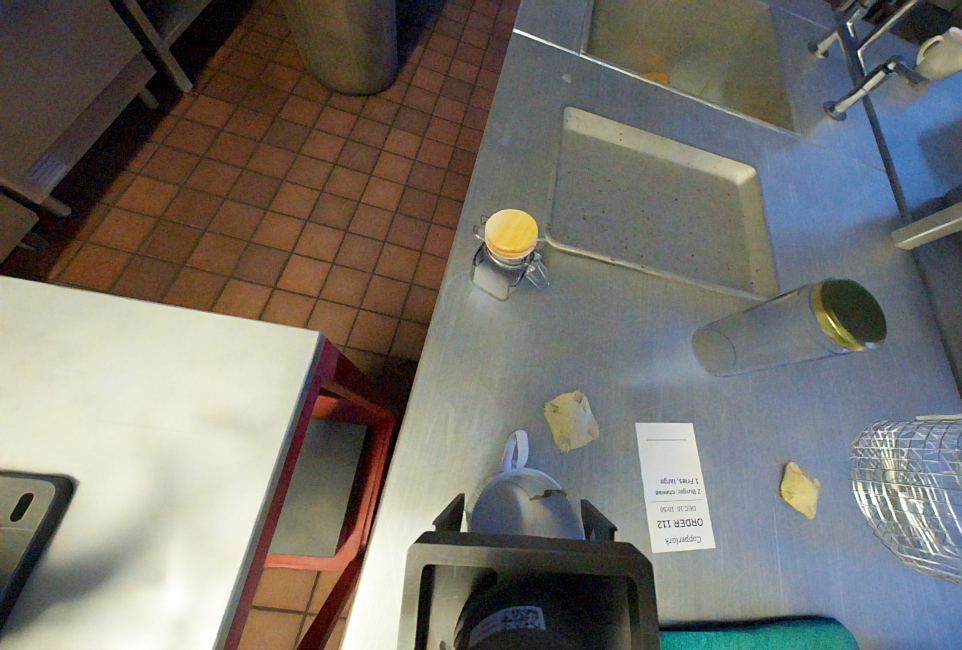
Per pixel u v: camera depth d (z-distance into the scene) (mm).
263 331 266
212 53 1454
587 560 129
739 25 786
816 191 551
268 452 240
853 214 553
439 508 283
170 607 204
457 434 306
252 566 236
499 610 112
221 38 1492
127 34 1062
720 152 530
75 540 204
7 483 199
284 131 1403
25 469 210
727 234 469
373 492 929
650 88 546
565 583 137
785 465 367
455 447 302
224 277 1159
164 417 234
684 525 322
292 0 1200
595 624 133
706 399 375
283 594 920
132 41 1081
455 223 1435
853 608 332
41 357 230
